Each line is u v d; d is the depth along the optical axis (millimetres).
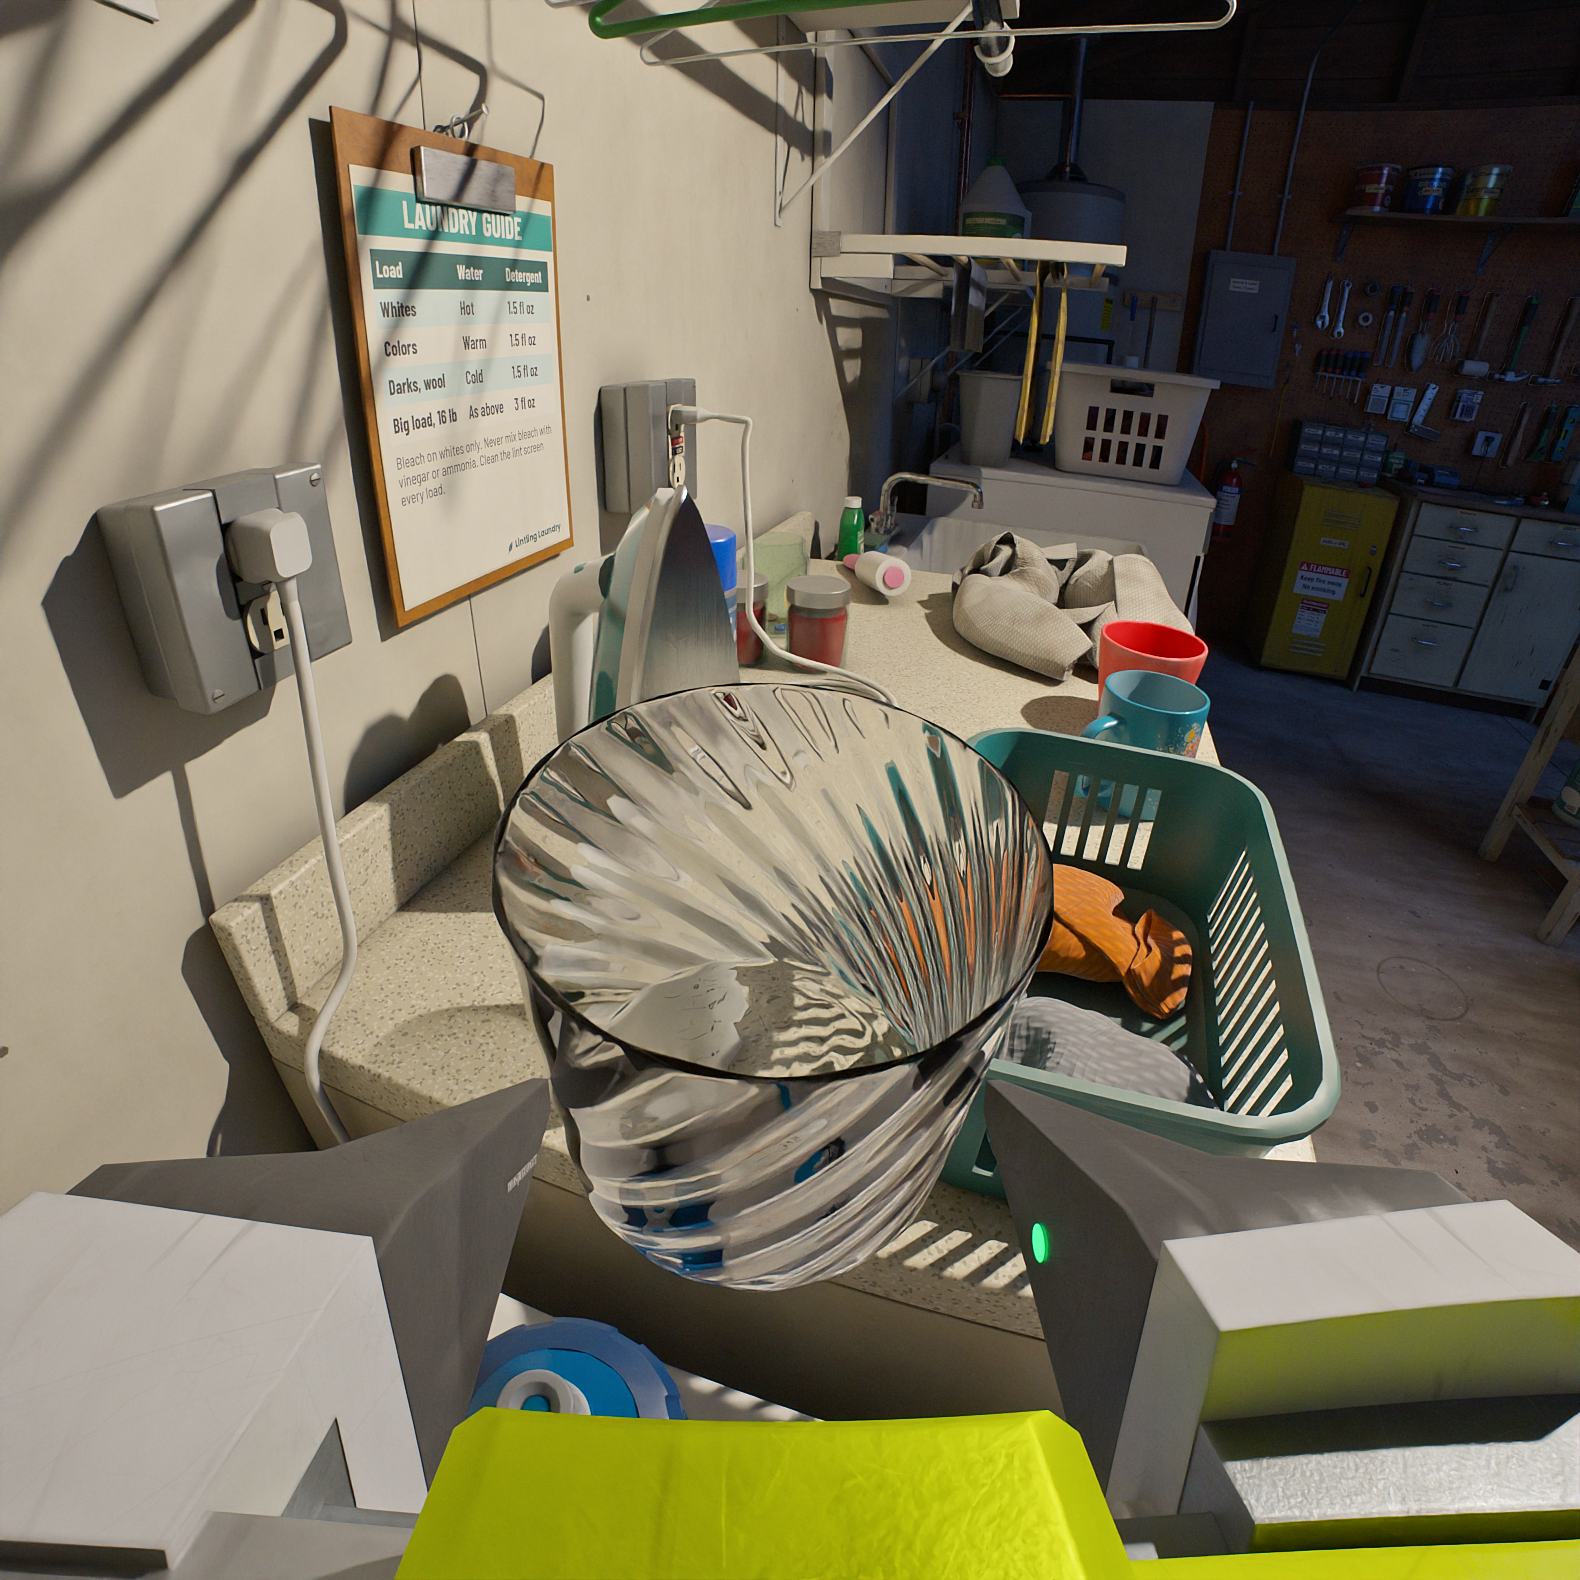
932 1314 342
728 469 1036
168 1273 57
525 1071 422
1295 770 2575
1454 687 3011
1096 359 3005
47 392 289
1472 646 2904
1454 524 2735
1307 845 2176
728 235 894
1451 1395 54
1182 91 2832
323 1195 73
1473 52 2476
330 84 376
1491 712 3051
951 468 1863
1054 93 2616
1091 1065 373
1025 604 926
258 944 421
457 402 523
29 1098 326
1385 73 2582
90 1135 357
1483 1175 1220
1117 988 477
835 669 852
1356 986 1665
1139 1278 67
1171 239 3048
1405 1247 59
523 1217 433
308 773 481
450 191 456
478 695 637
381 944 506
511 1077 418
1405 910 1899
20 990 319
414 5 411
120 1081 373
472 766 592
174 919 398
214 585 339
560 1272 457
